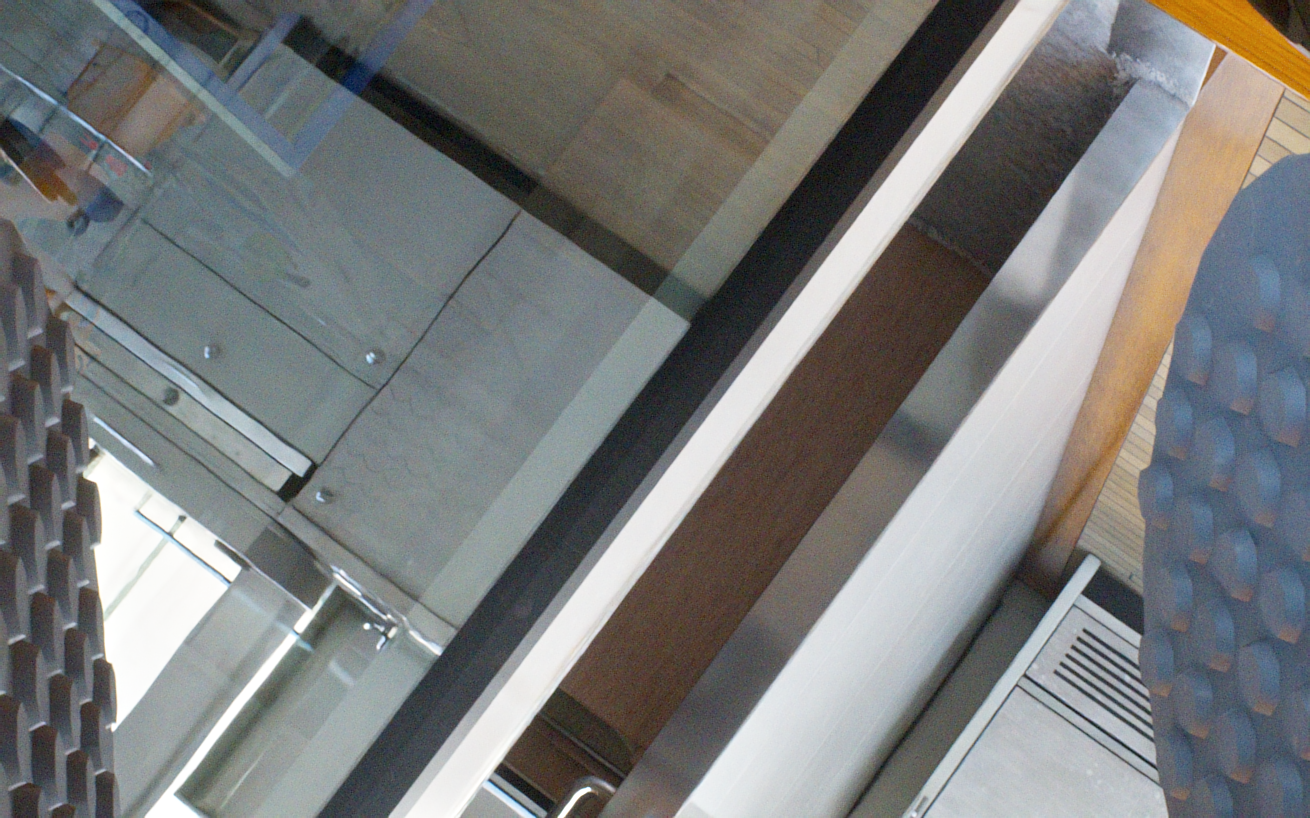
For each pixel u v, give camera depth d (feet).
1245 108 7.774
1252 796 0.293
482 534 4.182
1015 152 9.499
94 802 0.273
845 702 10.460
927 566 9.891
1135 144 7.988
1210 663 0.300
